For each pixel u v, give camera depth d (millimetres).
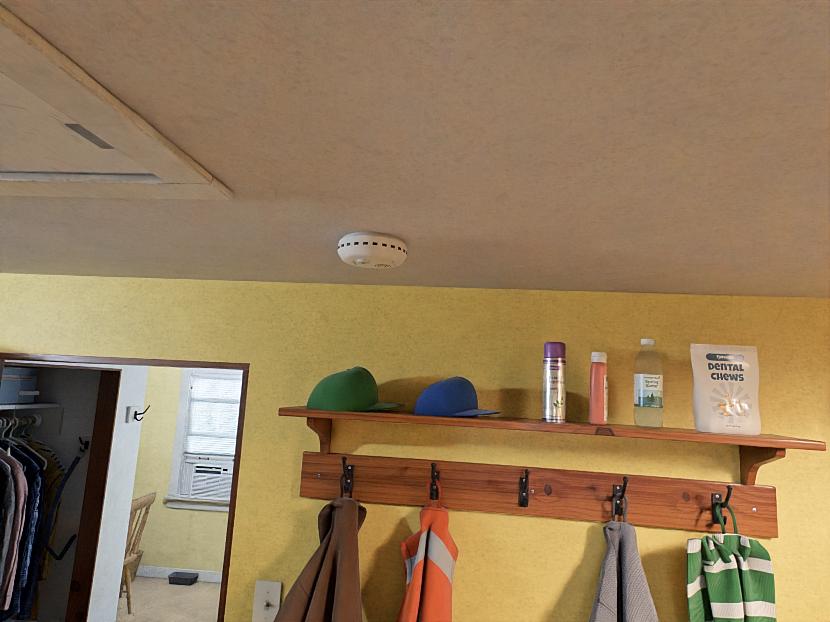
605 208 813
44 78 513
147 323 1581
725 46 437
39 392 2924
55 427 2867
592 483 1365
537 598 1362
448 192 779
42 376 2935
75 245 1238
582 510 1360
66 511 2818
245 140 648
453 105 543
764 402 1364
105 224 1050
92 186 798
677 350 1403
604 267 1177
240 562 1458
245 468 1490
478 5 403
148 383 5523
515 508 1378
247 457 1494
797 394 1358
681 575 1333
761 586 1230
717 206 784
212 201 877
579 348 1432
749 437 1173
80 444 2839
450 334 1476
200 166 726
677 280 1267
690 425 1376
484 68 479
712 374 1283
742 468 1336
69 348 1598
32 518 2567
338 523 1366
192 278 1568
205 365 1544
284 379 1512
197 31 452
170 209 932
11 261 1465
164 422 5448
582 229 919
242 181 781
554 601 1357
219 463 5361
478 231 960
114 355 1579
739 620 1201
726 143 596
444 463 1413
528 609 1361
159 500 5346
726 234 910
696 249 1006
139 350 1572
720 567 1242
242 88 534
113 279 1612
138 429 2917
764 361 1377
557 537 1375
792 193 726
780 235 903
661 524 1335
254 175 756
